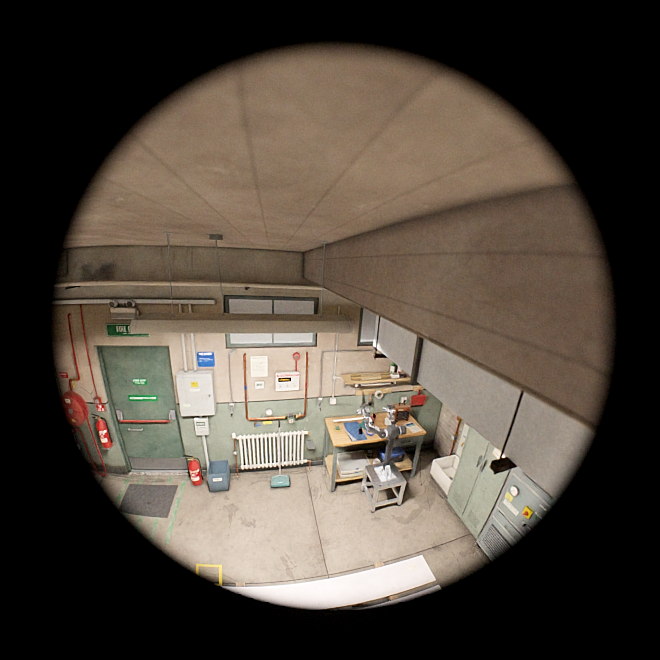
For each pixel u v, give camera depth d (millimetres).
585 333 275
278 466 3632
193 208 678
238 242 2018
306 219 815
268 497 3254
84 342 2676
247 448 3568
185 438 3301
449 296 547
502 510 2314
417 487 3558
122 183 406
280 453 3723
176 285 2636
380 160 319
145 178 395
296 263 3094
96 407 2885
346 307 3396
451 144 252
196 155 314
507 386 706
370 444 4095
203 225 1037
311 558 2475
